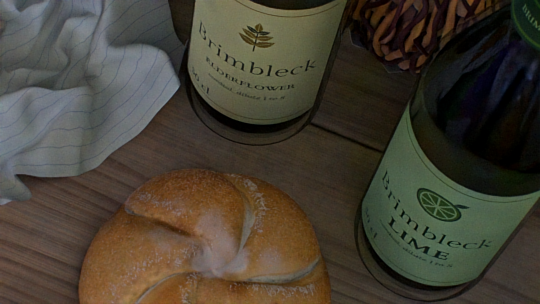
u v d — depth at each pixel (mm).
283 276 561
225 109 602
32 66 636
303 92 588
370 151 641
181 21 658
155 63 623
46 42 642
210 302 544
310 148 638
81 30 634
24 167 588
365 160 639
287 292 554
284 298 552
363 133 645
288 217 568
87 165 617
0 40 637
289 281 563
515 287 621
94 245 567
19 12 627
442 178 496
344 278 613
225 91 587
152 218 565
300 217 574
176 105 639
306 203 626
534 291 622
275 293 551
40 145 593
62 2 649
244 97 585
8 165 596
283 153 636
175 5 662
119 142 616
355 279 614
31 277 596
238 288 546
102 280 553
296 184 630
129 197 581
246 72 565
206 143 633
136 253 550
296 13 517
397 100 654
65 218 610
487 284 620
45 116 612
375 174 567
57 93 604
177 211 560
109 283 551
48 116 612
